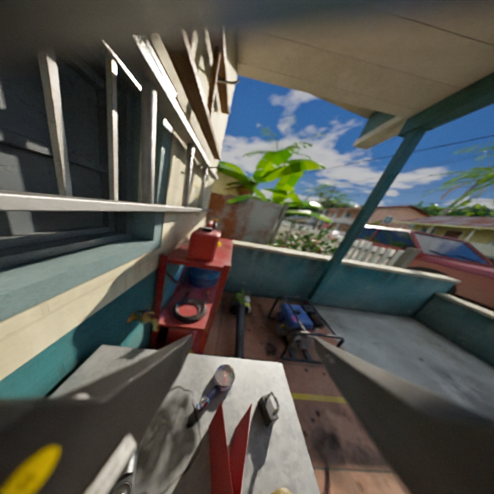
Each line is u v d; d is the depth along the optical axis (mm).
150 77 277
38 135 290
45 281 254
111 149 314
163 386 66
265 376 404
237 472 204
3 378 232
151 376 61
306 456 278
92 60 309
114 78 275
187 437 274
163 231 635
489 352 1427
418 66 818
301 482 249
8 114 249
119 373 56
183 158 621
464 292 2160
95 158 407
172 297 1073
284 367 1023
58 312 288
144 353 406
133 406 52
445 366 1290
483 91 798
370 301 1931
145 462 240
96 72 340
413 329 1761
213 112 816
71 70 309
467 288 2147
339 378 67
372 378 52
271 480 245
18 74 247
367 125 1585
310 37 778
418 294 1893
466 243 3209
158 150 464
